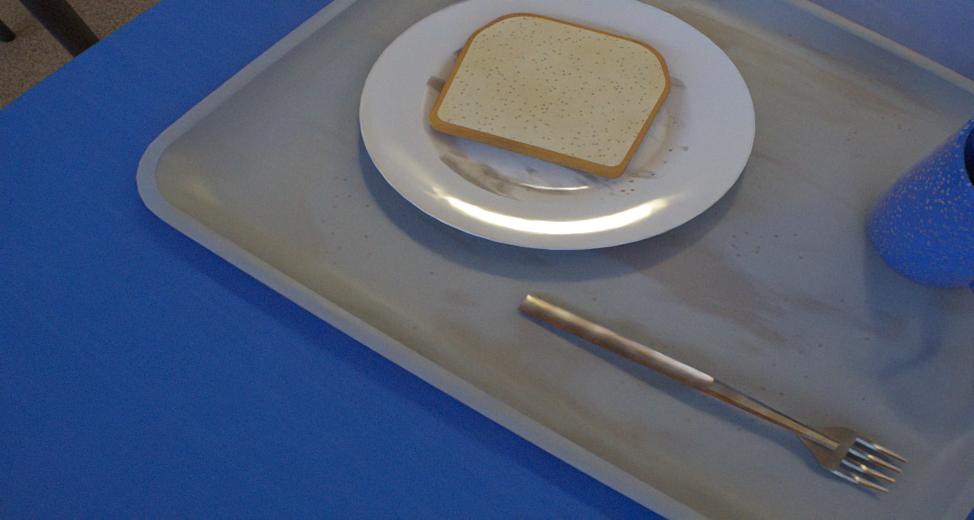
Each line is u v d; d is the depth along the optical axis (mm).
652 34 400
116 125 399
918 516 313
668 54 396
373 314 350
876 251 361
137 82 409
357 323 340
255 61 395
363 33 416
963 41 422
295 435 336
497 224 356
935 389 340
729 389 330
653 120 388
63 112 403
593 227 356
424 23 400
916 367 344
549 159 374
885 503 320
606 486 328
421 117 382
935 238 311
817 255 366
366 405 342
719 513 314
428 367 333
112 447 333
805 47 414
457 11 404
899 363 345
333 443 335
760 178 382
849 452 329
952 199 289
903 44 420
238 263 351
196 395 343
